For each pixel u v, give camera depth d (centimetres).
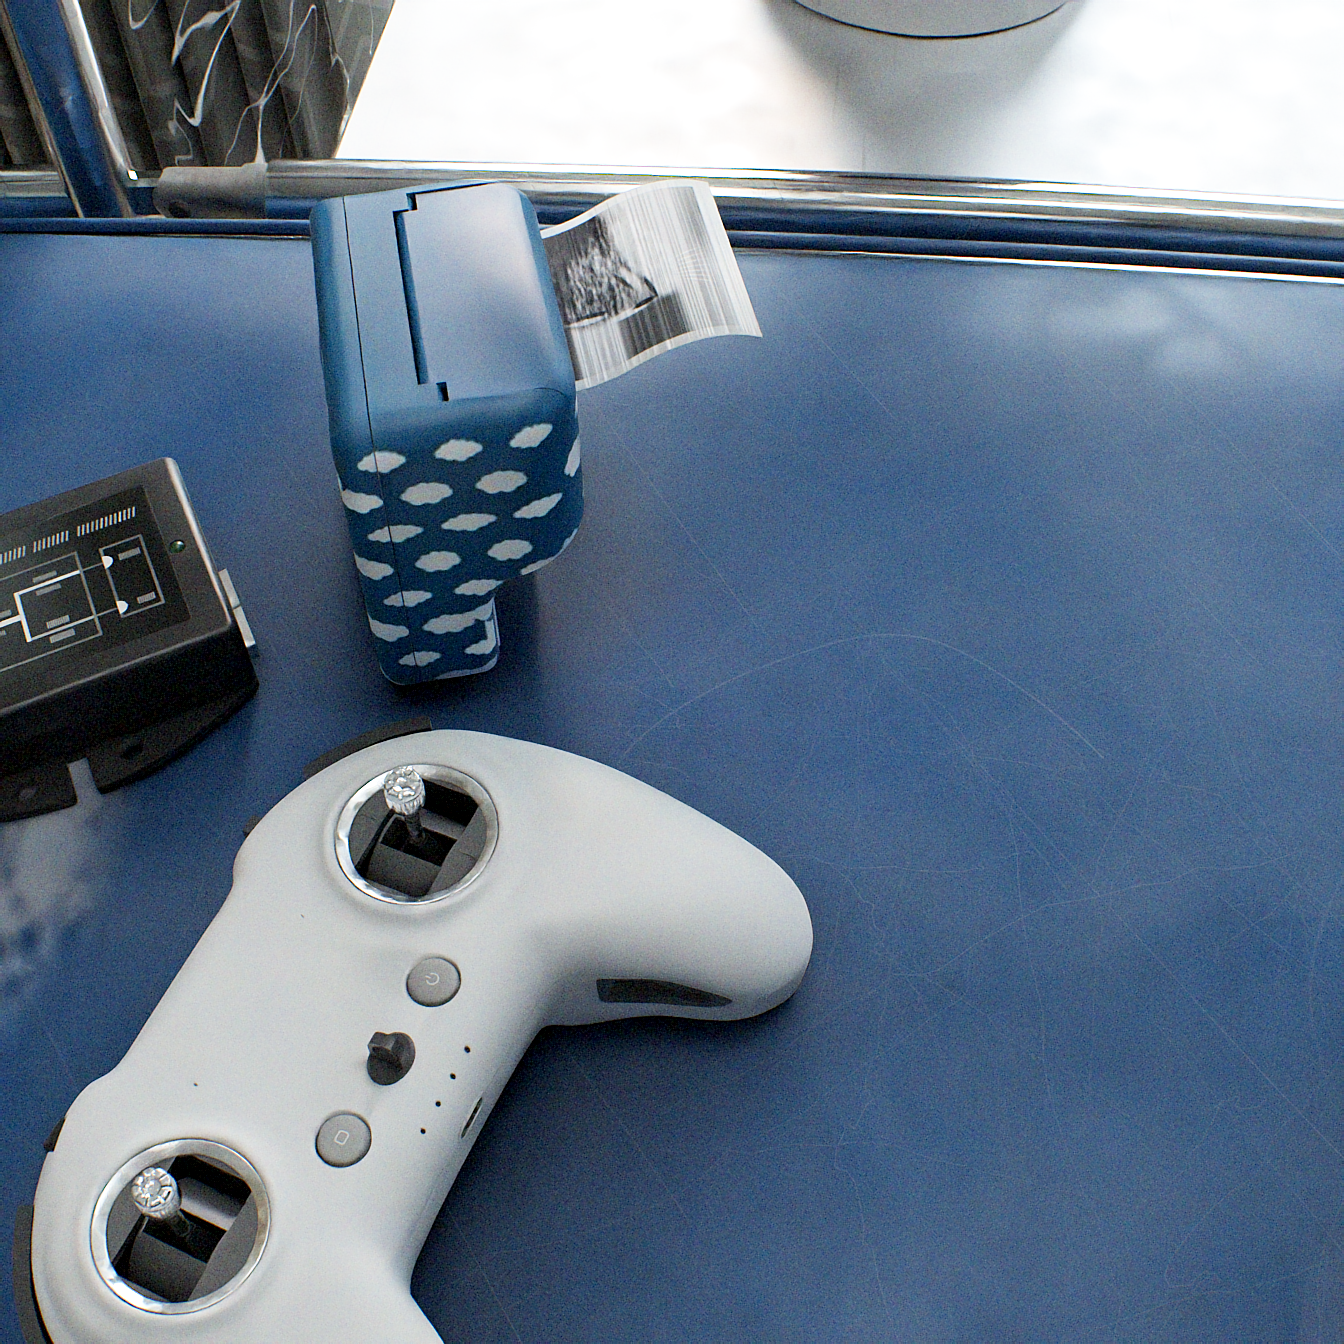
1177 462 48.3
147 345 52.3
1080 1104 37.0
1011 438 49.0
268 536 47.4
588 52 71.7
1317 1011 38.2
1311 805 41.5
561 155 67.6
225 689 43.3
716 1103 37.2
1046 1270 34.8
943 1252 35.1
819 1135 36.7
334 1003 34.1
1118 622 44.9
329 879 35.6
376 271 40.1
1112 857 40.7
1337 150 66.8
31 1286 31.5
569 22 73.1
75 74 57.9
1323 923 39.5
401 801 34.6
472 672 43.0
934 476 48.1
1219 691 43.6
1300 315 52.0
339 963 34.7
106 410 50.6
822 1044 38.0
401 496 38.0
